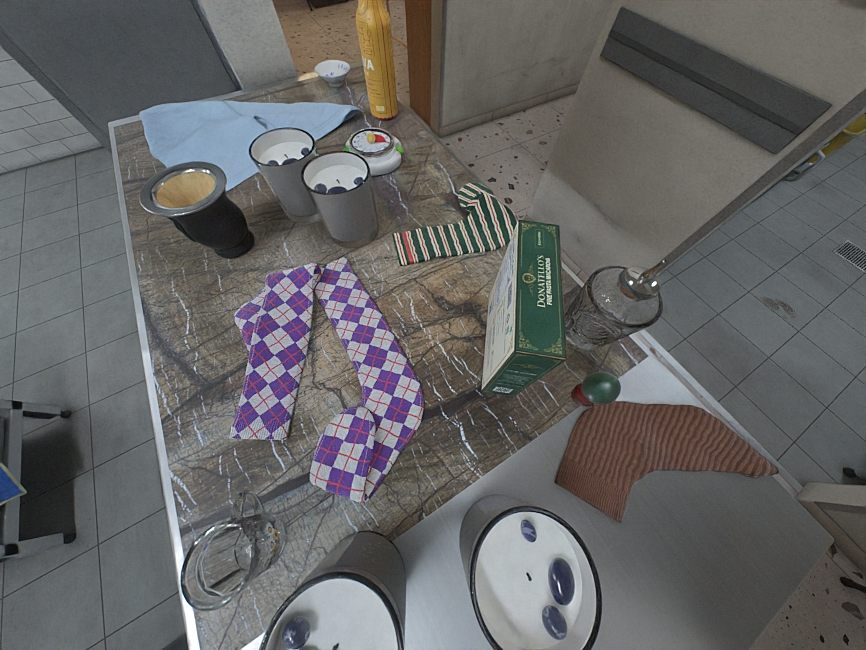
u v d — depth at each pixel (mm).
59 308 1426
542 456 280
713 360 1386
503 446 281
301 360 310
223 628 217
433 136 511
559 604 170
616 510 258
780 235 1781
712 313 1507
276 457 272
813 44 633
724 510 263
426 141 504
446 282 368
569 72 2307
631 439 284
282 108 524
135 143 483
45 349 1327
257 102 548
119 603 938
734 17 710
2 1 1064
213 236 331
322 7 3241
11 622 909
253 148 341
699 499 267
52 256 1570
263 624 219
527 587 176
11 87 1632
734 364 1379
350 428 271
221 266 371
